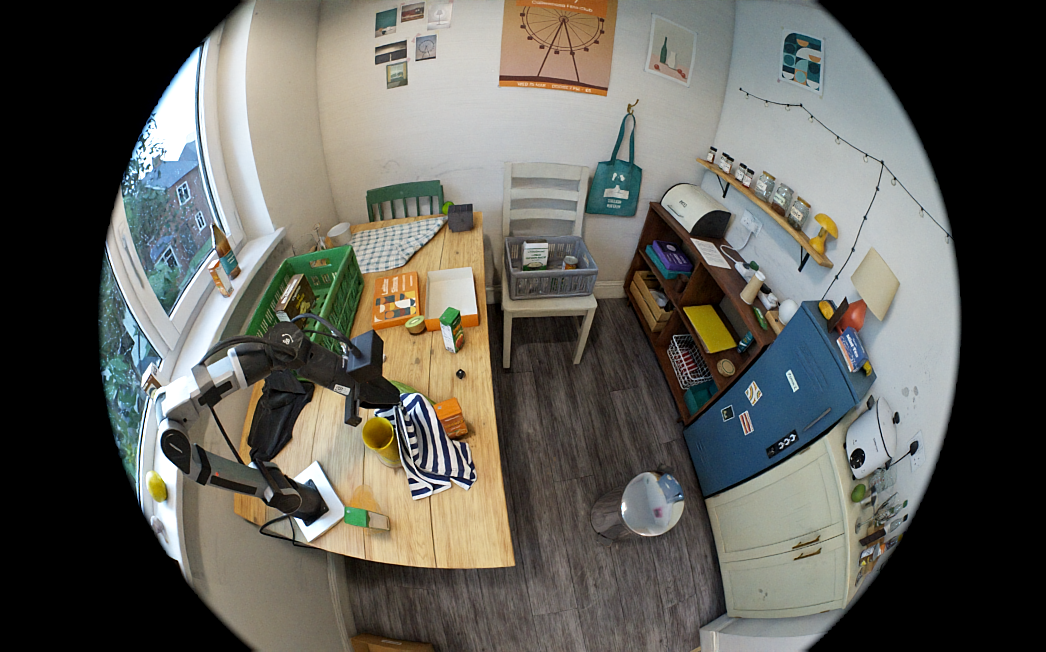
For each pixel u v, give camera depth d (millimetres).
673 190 1370
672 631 582
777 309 943
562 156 1276
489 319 1837
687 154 1281
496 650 572
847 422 466
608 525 878
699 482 1101
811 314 571
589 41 808
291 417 550
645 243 1685
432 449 547
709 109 1049
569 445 1325
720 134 1132
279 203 729
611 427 1398
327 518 398
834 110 341
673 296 1424
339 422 575
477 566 406
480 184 1335
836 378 460
